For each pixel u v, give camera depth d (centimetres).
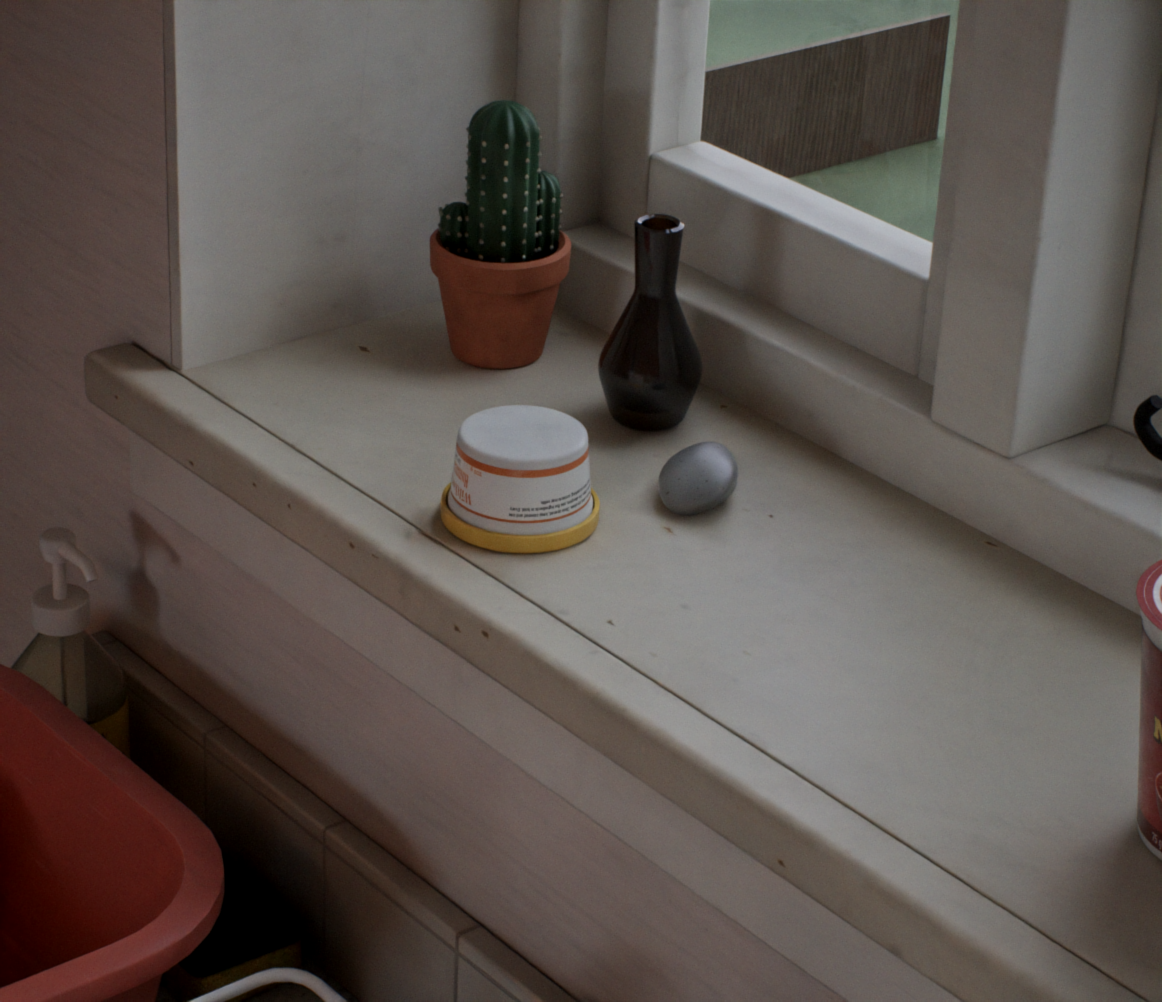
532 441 134.0
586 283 157.2
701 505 137.0
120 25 145.6
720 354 149.7
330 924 150.7
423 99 153.4
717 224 152.0
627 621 128.7
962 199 132.7
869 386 141.9
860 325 145.3
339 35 148.1
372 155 152.7
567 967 136.7
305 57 147.3
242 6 143.5
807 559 134.6
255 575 146.8
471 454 133.3
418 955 144.3
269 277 151.6
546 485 133.0
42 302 160.9
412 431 145.0
